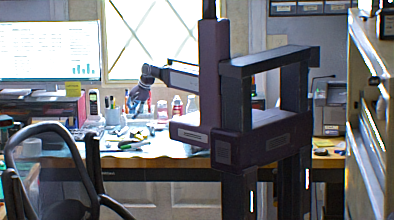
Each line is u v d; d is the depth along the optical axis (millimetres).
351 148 2876
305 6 4478
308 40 4680
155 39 4812
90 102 4653
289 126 3795
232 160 3634
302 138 3869
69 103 4514
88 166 4021
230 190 3705
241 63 3574
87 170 4029
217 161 3692
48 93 4641
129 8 4786
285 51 3745
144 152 4207
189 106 4566
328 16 4634
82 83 4555
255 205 3718
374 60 2318
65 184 3931
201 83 3699
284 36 4685
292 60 3735
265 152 3718
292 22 4666
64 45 4515
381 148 2510
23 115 4563
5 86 4957
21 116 4569
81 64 4529
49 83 4577
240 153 3613
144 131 4523
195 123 3796
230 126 3644
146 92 4311
